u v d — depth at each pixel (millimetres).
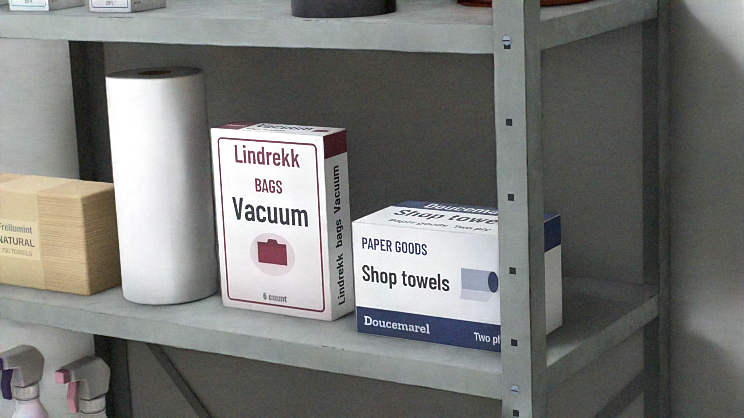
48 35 1855
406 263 1723
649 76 1867
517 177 1559
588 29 1652
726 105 1828
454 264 1690
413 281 1723
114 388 2447
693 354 1917
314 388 2241
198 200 1918
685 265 1898
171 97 1873
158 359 2383
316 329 1798
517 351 1601
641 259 1927
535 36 1542
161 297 1921
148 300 1925
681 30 1838
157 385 2402
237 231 1872
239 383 2314
